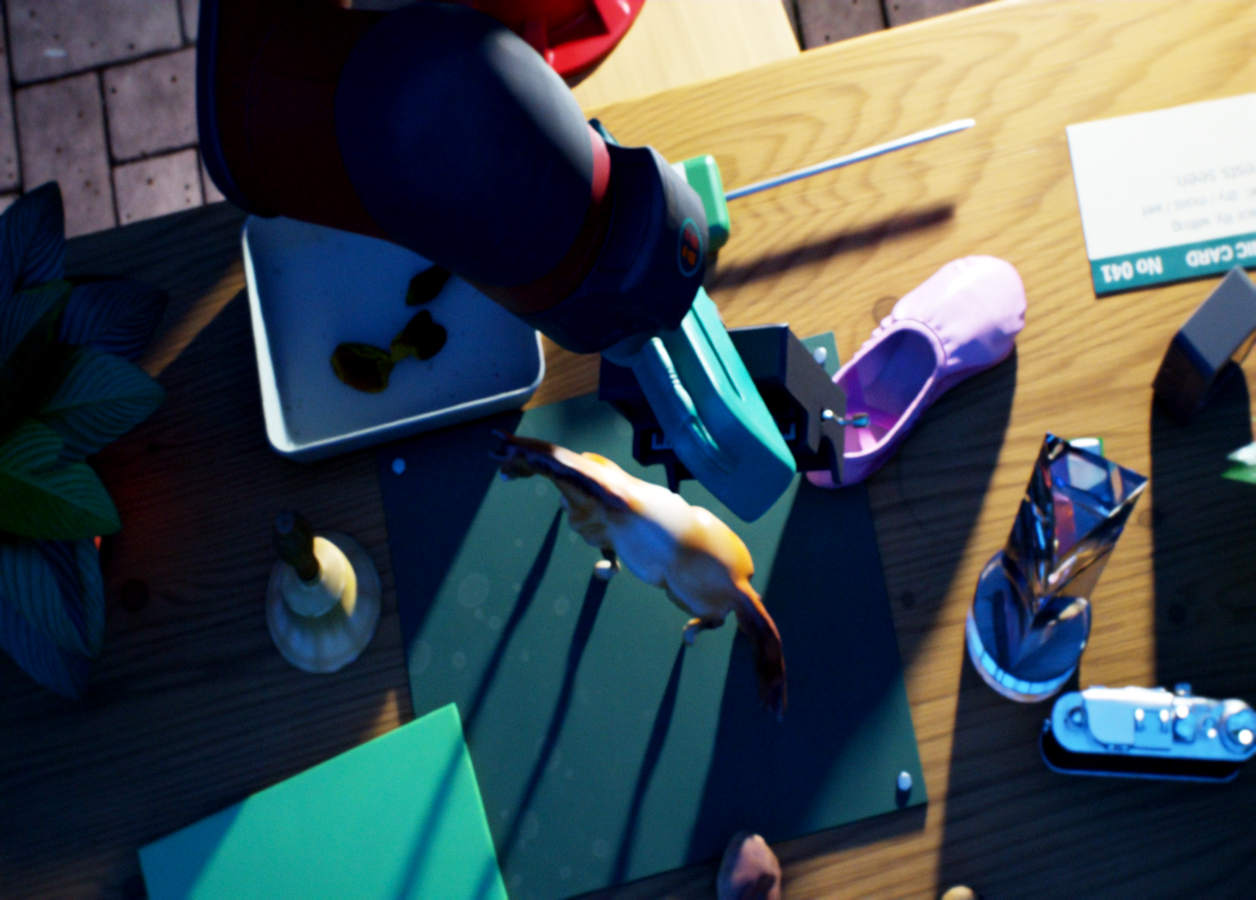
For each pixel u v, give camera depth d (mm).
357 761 1559
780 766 1559
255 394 1644
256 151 1091
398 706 1581
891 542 1602
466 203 1030
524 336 1640
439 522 1612
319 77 1063
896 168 1676
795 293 1652
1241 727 1491
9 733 1584
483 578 1600
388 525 1612
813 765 1559
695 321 1194
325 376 1642
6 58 2752
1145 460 1612
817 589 1591
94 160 2710
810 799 1553
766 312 1649
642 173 1100
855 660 1577
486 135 1023
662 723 1569
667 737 1567
